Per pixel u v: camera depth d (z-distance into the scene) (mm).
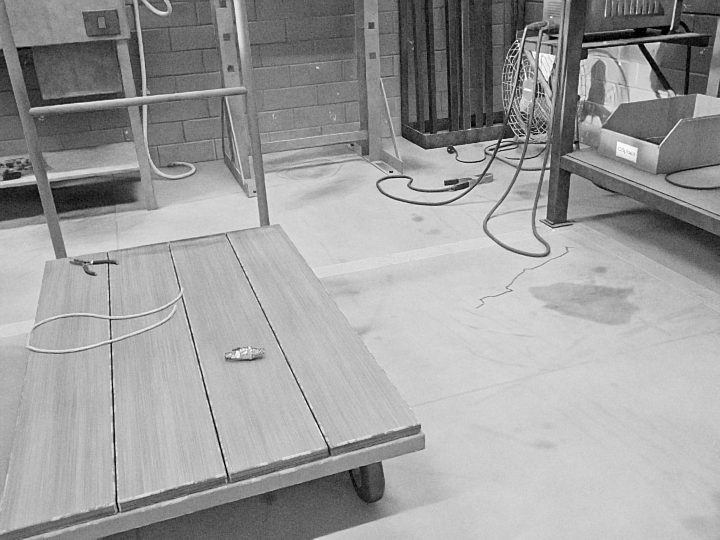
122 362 1230
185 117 3109
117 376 1188
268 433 1026
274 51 3127
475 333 1659
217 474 949
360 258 2103
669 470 1200
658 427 1307
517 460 1240
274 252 1662
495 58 3507
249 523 1130
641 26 2251
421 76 3283
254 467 961
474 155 3106
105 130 3018
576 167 2104
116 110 2999
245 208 2578
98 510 903
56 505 908
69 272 1607
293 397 1108
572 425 1324
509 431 1316
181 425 1053
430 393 1441
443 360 1556
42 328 1361
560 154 2167
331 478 1219
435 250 2132
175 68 3014
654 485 1168
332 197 2651
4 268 2156
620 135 2032
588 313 1725
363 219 2414
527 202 2499
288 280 1513
